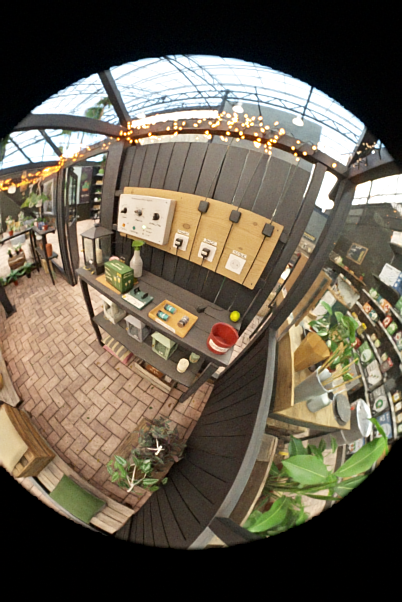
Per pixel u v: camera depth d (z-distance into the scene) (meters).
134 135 0.480
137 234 0.792
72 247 1.790
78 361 1.186
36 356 0.985
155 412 1.062
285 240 0.542
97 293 2.027
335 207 0.348
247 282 0.717
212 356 0.600
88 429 0.736
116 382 1.177
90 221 5.472
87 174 4.018
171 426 0.990
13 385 0.566
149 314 0.676
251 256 0.642
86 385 1.039
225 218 0.603
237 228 0.604
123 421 0.913
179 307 0.753
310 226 4.083
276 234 0.535
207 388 1.367
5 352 0.759
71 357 1.183
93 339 1.447
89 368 1.181
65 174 0.897
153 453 0.550
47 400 0.740
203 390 1.341
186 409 1.150
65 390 0.907
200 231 0.690
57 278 2.012
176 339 0.639
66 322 1.472
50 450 0.366
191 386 0.892
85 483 0.290
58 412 0.717
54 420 0.639
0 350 0.672
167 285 0.928
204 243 0.706
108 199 0.832
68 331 1.392
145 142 5.117
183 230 0.725
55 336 1.271
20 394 0.596
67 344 1.272
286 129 2.137
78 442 0.601
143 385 1.239
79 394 0.944
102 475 0.447
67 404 0.819
